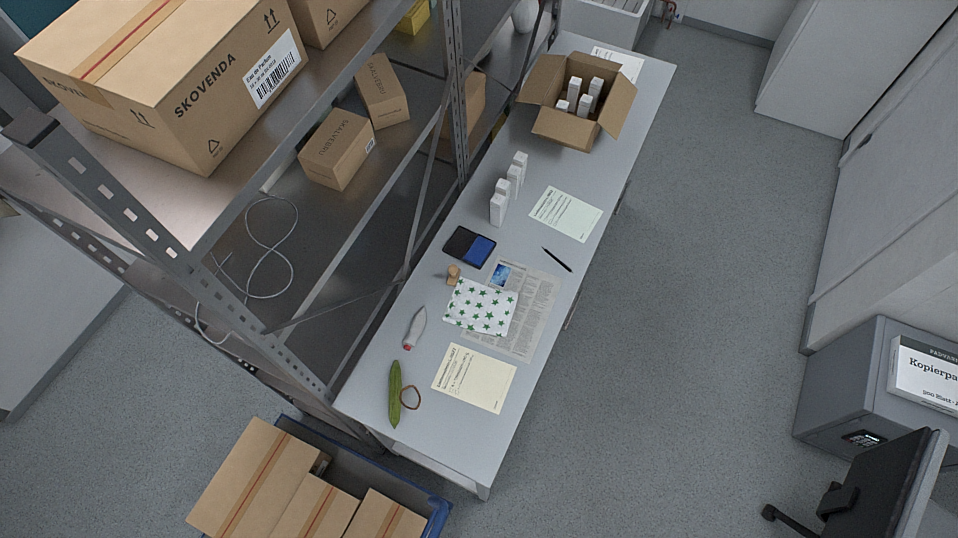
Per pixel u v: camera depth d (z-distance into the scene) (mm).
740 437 2336
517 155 1764
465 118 1660
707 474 2266
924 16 2433
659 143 3112
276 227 1278
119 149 905
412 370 1563
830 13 2595
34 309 2268
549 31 2161
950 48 2284
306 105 949
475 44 1571
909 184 2144
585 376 2468
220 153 880
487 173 1897
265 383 1930
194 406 2416
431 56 1549
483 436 1474
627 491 2237
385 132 1415
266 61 900
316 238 1263
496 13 1635
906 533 1360
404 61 1540
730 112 3221
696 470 2273
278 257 1240
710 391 2431
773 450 2309
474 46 1567
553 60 1939
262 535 1848
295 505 1878
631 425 2363
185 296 1195
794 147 3091
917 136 2247
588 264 1724
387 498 1900
